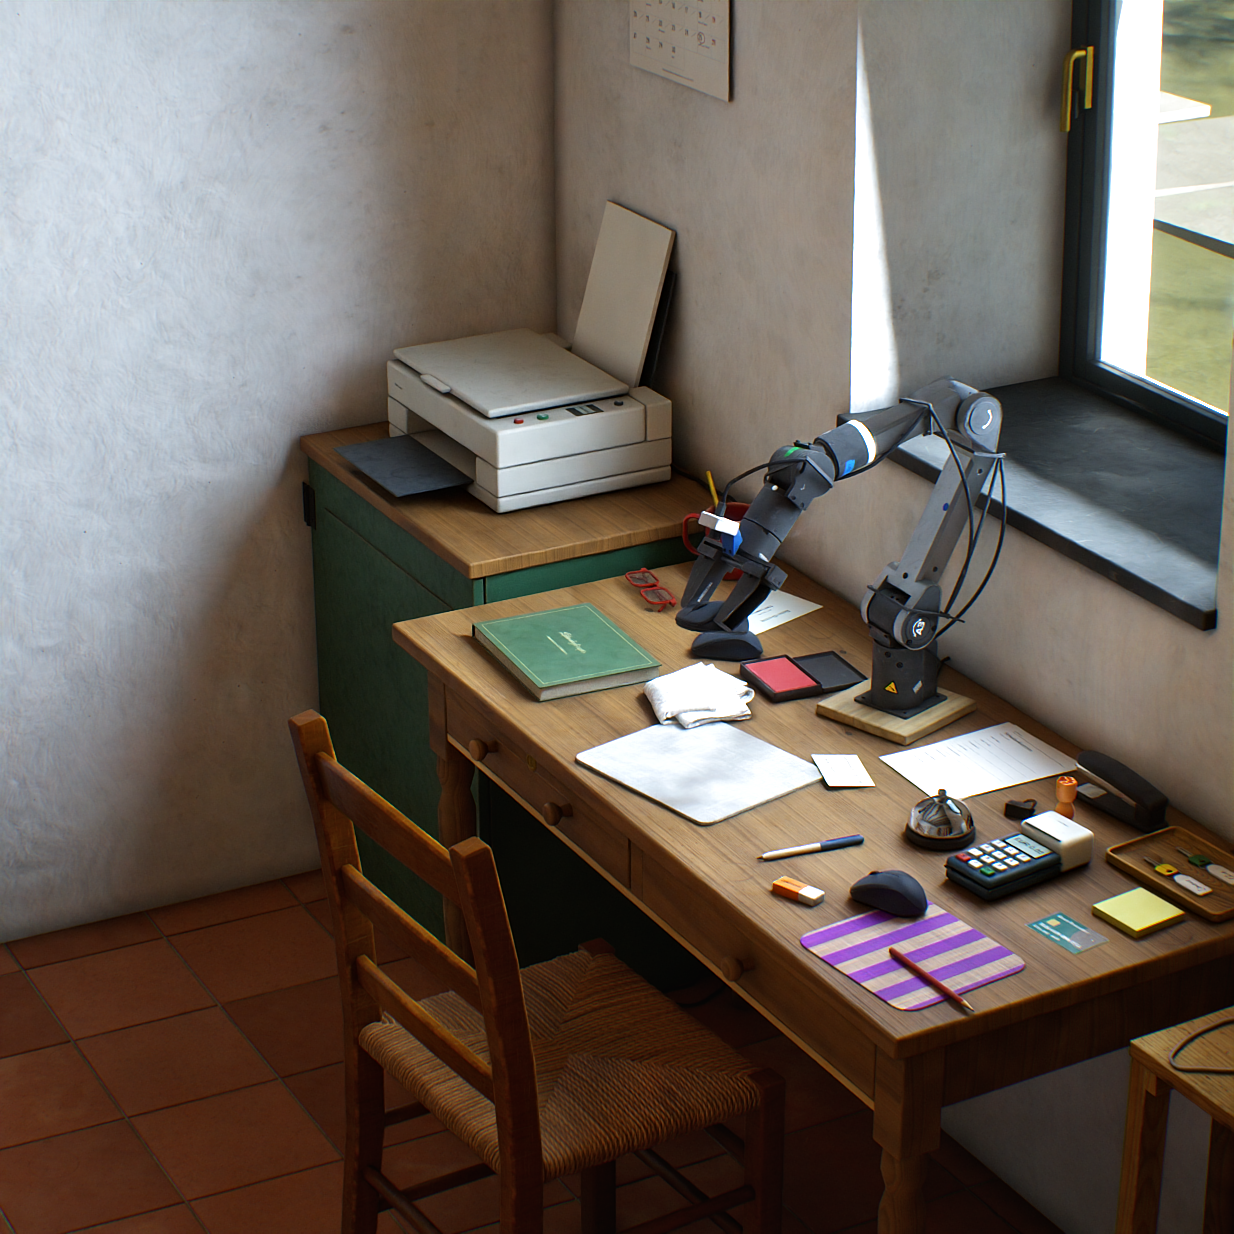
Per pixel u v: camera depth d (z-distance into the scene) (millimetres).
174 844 4950
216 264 4655
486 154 4817
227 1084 4444
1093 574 3729
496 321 4924
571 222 4869
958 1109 4248
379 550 4602
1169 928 3336
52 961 4798
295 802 5037
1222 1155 3519
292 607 4914
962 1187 4155
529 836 4486
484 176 4828
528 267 4923
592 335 4722
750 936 3383
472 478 4521
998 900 3410
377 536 4599
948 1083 3258
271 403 4778
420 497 4532
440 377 4592
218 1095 4414
